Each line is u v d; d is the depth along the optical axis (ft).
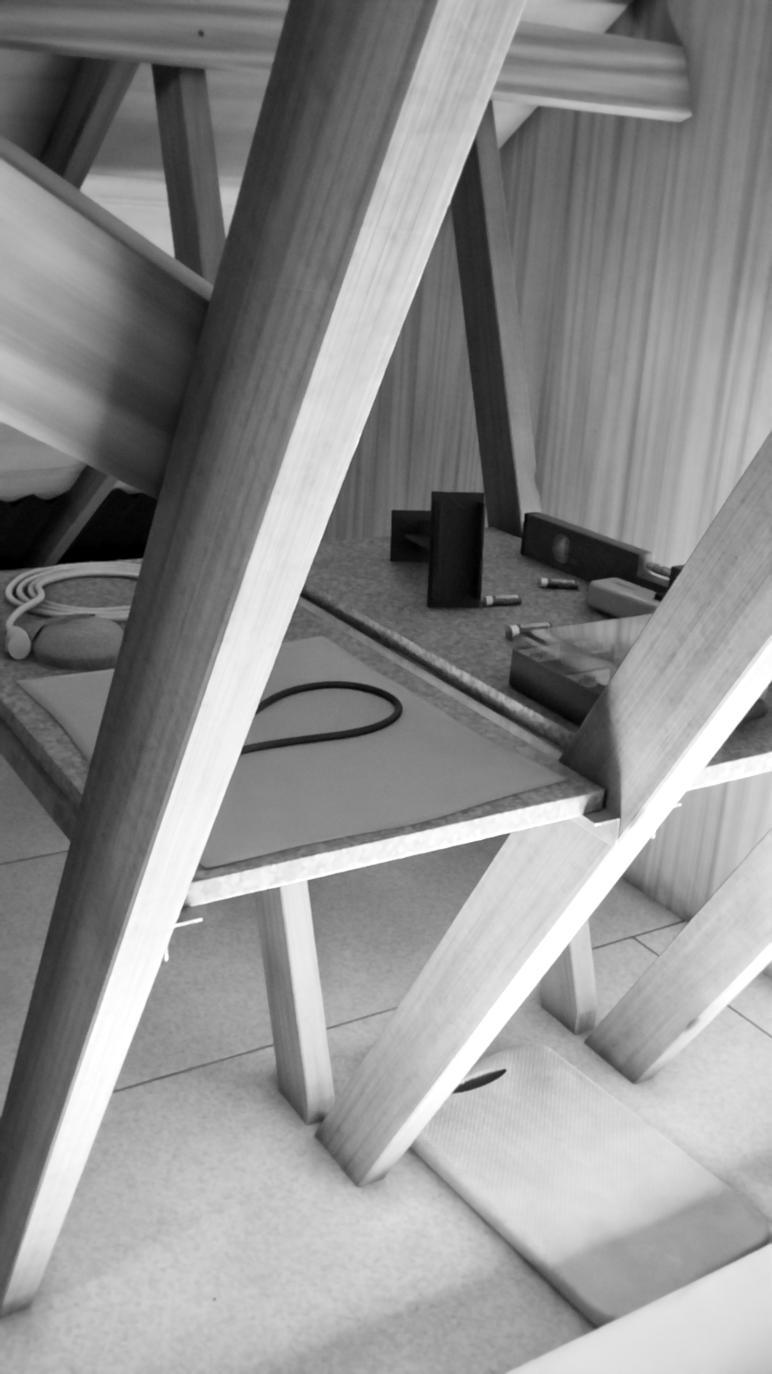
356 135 1.475
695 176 6.034
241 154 6.644
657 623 3.078
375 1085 4.577
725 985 4.929
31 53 5.534
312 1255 4.483
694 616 2.972
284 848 2.881
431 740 3.492
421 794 3.180
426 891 6.864
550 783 3.285
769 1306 3.881
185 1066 5.395
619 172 6.447
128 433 2.003
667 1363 3.667
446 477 8.055
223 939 6.311
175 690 2.145
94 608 4.287
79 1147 3.302
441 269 7.813
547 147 6.870
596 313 6.725
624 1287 4.313
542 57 5.571
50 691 3.642
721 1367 3.700
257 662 2.057
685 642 3.007
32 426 1.913
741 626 2.855
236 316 1.785
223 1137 5.010
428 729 3.560
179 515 2.038
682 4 5.955
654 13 6.107
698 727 3.008
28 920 6.353
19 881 6.690
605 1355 3.679
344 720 3.587
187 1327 4.164
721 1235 4.559
